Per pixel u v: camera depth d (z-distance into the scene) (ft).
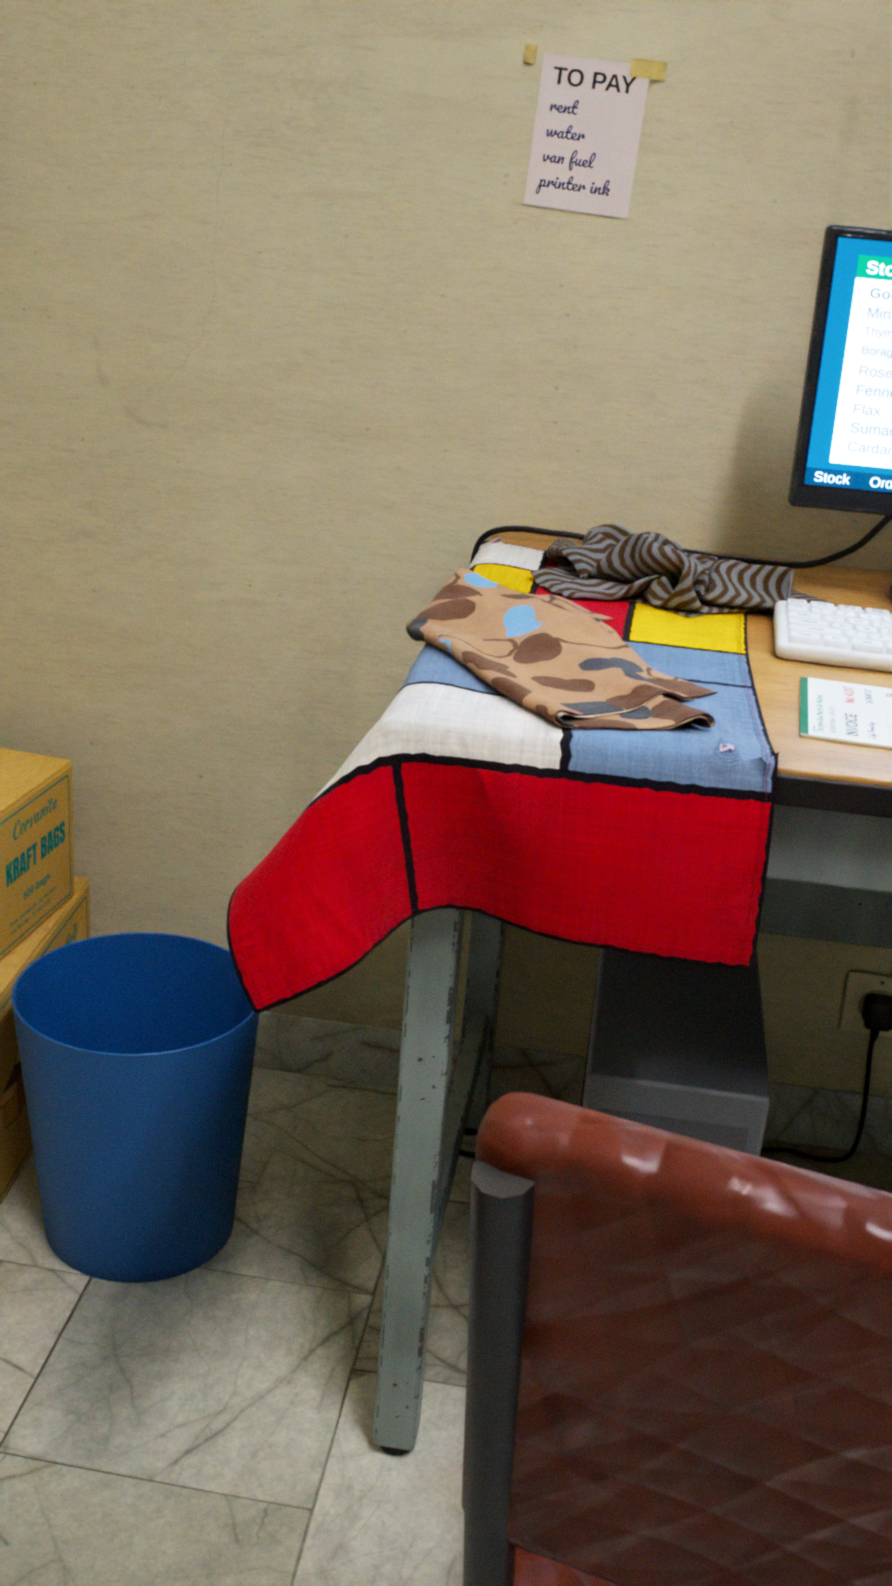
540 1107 1.676
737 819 3.567
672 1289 1.644
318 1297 5.384
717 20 4.997
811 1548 1.747
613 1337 1.712
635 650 4.347
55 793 5.909
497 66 5.145
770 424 5.446
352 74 5.219
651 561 4.816
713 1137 4.682
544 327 5.437
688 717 3.707
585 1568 1.930
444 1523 4.504
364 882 3.703
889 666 4.339
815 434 4.771
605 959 5.365
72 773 6.346
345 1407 4.909
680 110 5.114
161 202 5.465
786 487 5.518
